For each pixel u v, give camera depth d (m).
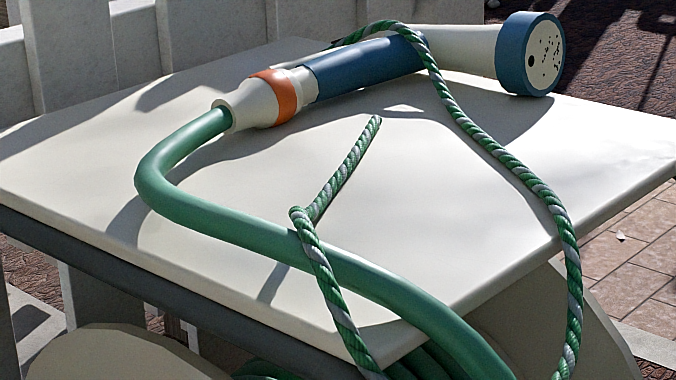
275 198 0.653
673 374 1.761
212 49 0.970
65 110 0.811
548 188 0.629
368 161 0.702
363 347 0.488
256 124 0.749
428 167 0.689
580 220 0.614
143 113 0.799
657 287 2.022
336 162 0.702
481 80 0.845
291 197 0.654
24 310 2.017
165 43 0.937
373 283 0.510
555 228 0.604
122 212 0.642
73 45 0.860
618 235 2.220
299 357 0.529
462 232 0.603
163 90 0.847
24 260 2.203
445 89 0.781
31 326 1.963
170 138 0.676
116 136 0.758
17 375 0.898
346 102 0.808
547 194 0.622
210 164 0.705
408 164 0.695
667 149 0.704
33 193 0.671
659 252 2.149
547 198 0.619
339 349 0.507
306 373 0.527
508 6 3.917
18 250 2.245
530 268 0.579
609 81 3.116
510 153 0.685
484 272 0.560
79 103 0.878
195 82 0.862
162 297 0.592
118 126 0.776
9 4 1.879
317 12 1.060
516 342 0.861
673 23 3.646
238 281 0.560
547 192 0.623
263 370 0.813
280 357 0.536
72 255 0.642
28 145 0.747
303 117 0.781
